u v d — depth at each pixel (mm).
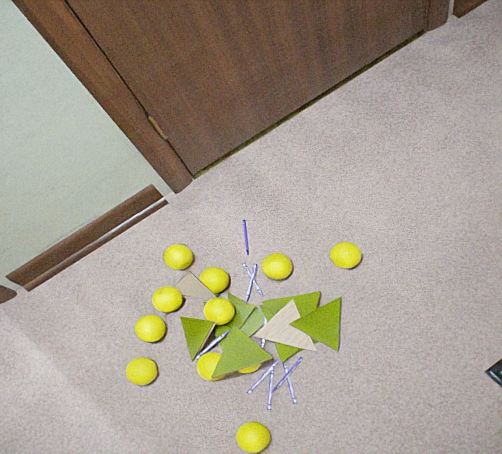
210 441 1262
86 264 1489
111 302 1434
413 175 1418
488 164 1393
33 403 1369
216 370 1247
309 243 1399
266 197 1469
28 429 1347
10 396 1387
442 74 1514
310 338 1279
